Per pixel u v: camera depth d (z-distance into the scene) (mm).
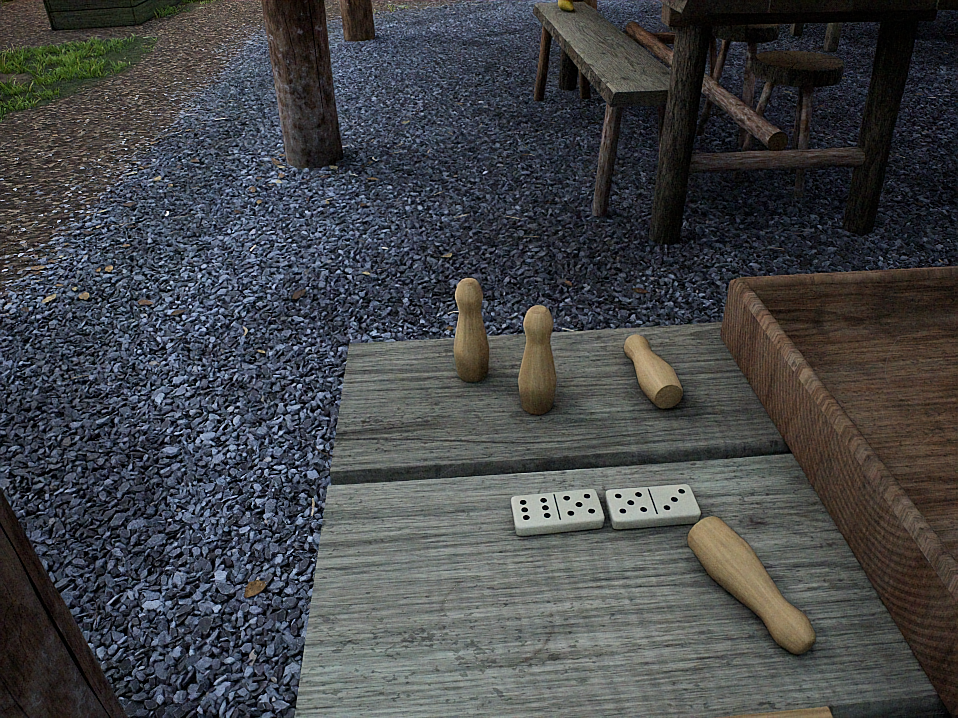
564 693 314
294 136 2903
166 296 2111
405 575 369
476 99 3759
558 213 2515
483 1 6390
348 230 2454
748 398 479
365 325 1952
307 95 2811
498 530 392
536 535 388
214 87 4139
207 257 2325
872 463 353
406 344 544
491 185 2755
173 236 2476
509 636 338
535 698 312
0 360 1851
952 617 293
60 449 1561
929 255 2197
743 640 332
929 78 3935
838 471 379
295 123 2871
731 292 511
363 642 337
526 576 366
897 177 2740
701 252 2263
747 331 487
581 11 3328
